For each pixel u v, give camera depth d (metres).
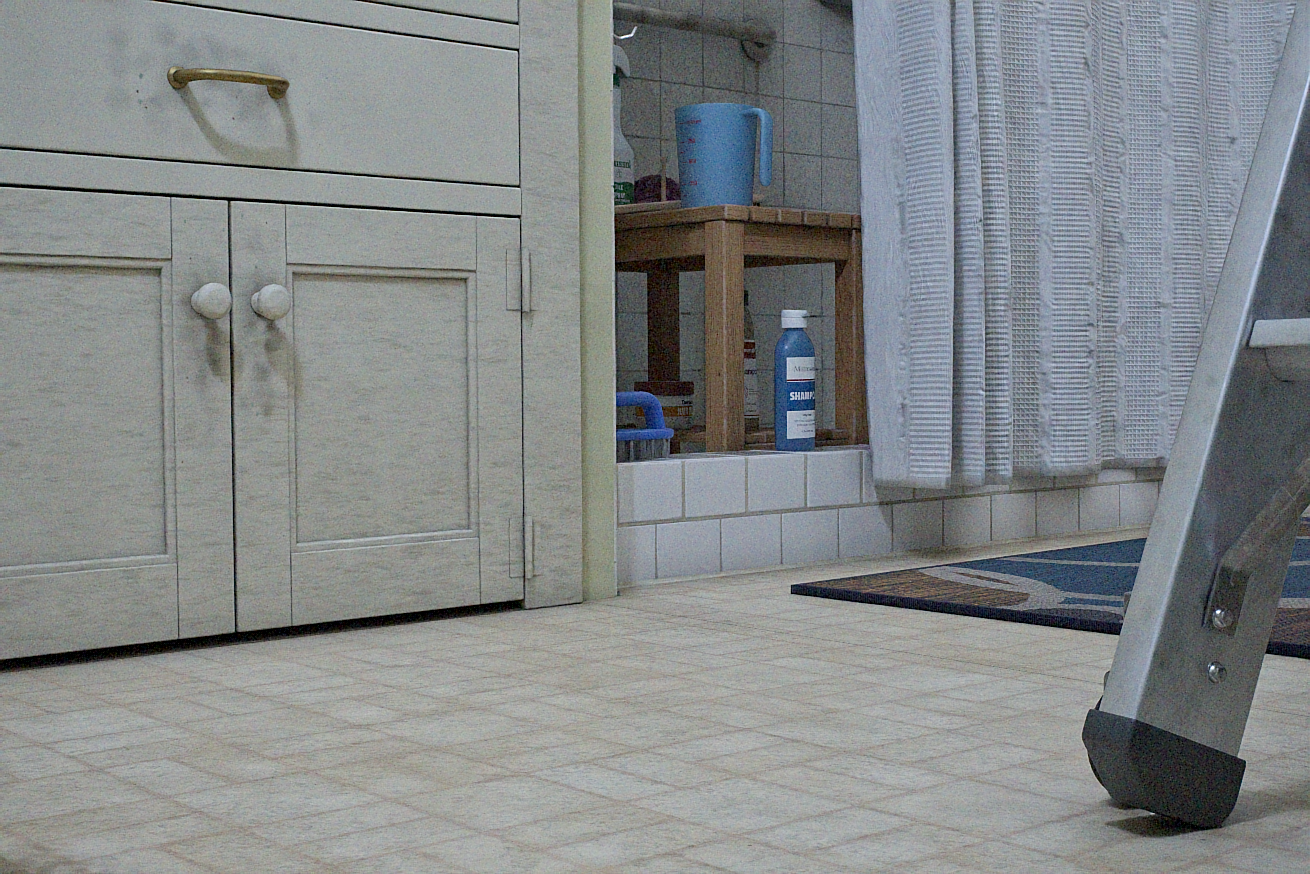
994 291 2.366
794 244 2.465
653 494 2.118
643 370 3.228
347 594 1.750
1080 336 2.583
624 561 2.091
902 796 1.071
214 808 1.054
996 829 0.994
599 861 0.935
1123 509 2.763
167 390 1.622
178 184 1.621
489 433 1.859
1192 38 2.781
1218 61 2.911
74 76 1.553
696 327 3.313
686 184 2.447
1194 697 0.986
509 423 1.876
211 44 1.639
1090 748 0.985
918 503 2.439
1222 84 2.916
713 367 2.381
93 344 1.579
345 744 1.230
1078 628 1.728
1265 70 2.930
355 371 1.759
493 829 1.001
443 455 1.831
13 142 1.519
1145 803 0.973
